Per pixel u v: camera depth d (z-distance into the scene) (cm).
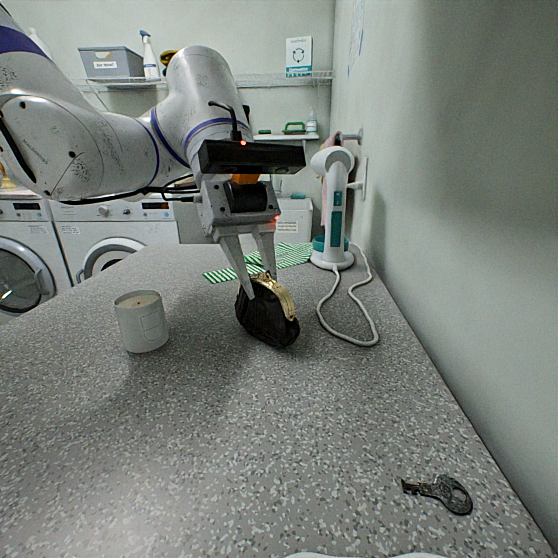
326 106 200.9
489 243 27.2
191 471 23.2
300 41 172.5
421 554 17.8
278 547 18.6
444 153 36.1
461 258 32.0
